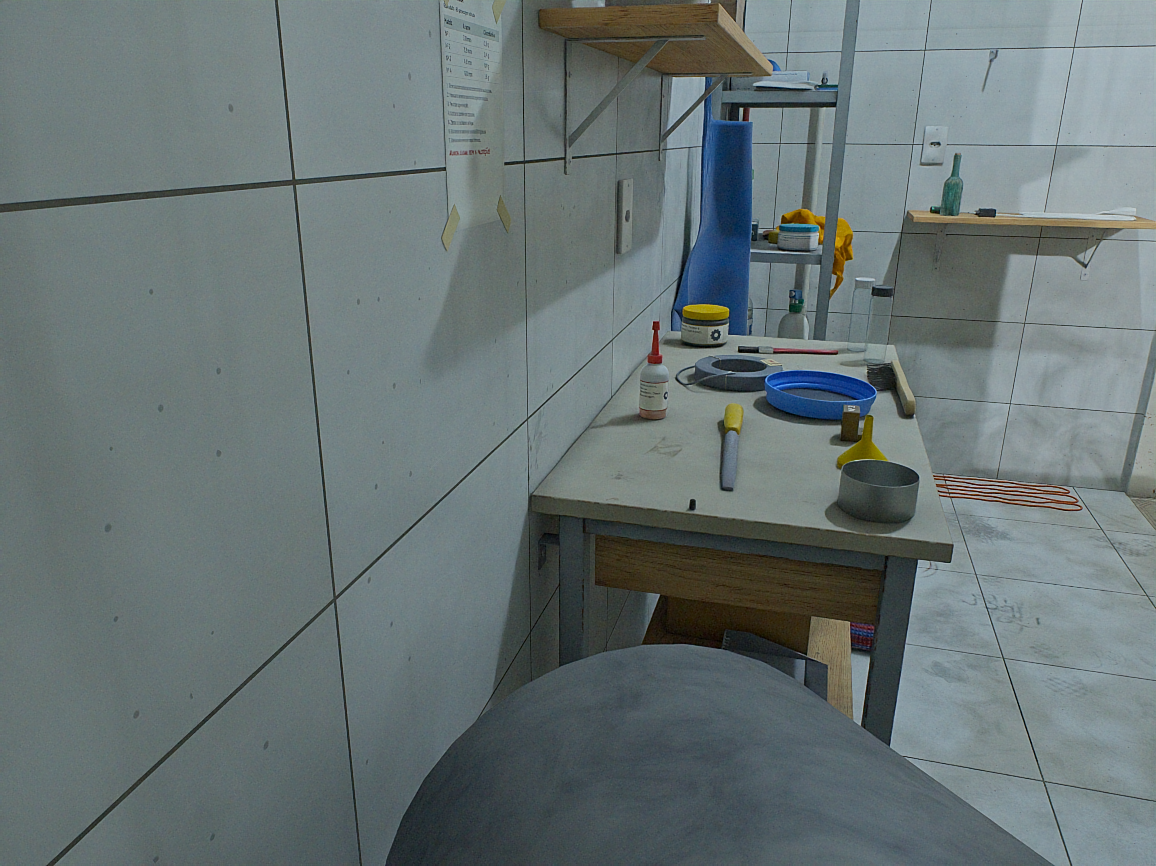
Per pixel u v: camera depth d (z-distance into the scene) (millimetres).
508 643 1064
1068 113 2833
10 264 360
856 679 2061
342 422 631
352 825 707
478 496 916
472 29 787
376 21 625
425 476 781
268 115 515
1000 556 2667
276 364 546
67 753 414
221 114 476
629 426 1340
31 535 383
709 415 1395
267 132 516
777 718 609
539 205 1021
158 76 429
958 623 2299
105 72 398
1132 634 2253
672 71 1601
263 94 509
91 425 409
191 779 504
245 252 507
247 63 493
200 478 487
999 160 2929
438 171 747
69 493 400
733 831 458
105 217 405
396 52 657
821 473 1158
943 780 1739
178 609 480
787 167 3119
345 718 678
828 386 1508
